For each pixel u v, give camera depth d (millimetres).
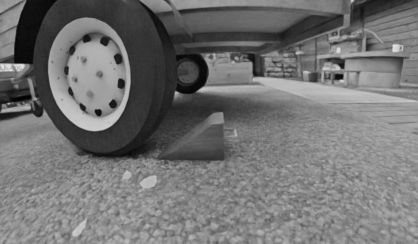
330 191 249
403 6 1985
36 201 247
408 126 473
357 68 2185
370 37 2940
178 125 736
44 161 417
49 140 614
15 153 473
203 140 403
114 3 306
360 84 2182
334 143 428
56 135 684
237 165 387
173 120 822
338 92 1520
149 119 389
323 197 239
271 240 183
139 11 312
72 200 263
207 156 416
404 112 660
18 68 1420
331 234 170
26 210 220
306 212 217
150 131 417
